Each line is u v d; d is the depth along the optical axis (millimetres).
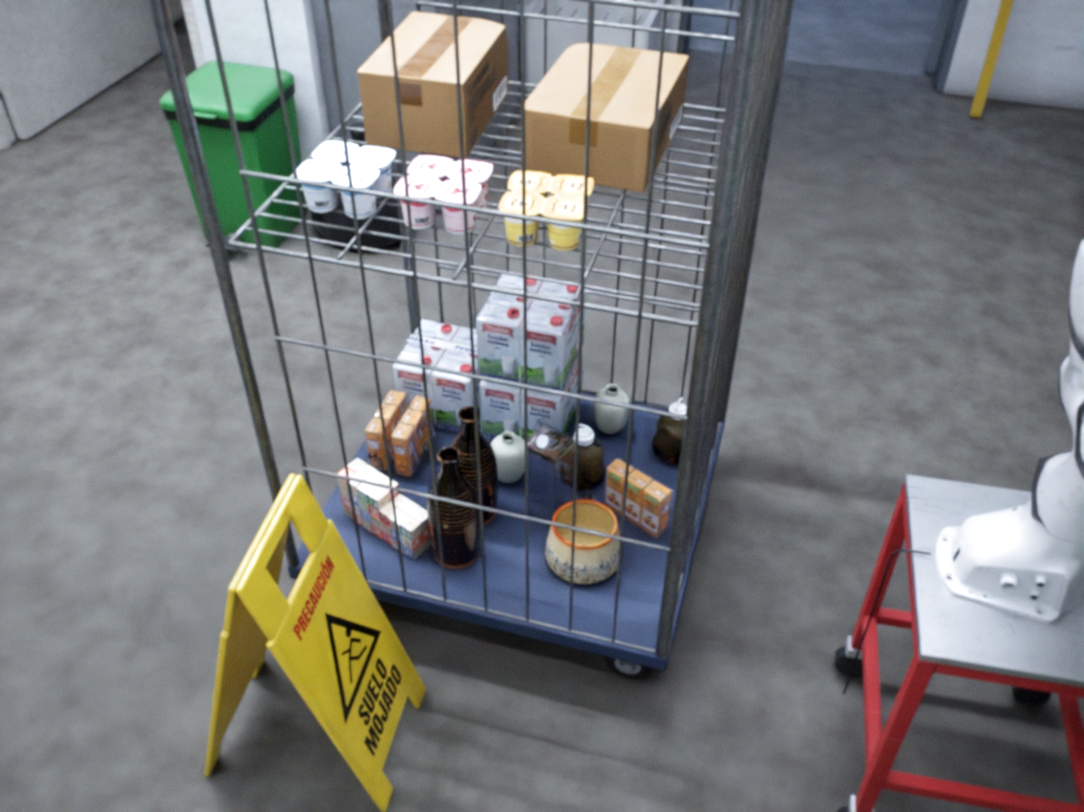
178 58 1419
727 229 1338
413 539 2105
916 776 1750
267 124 3086
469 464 2094
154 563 2350
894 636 2208
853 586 2309
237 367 2875
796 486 2540
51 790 1940
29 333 2987
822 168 3731
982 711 2073
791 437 2671
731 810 1916
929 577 1614
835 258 3294
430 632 2211
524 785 1951
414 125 1801
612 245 3346
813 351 2938
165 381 2829
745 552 2381
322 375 2850
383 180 1695
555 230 1572
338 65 3236
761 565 2353
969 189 3622
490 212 1426
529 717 2059
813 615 2249
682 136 3911
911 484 1765
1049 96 4090
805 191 3608
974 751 2007
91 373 2853
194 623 2227
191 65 4375
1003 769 1979
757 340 2975
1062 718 1859
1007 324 3036
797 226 3436
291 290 3152
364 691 1866
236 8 3153
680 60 1847
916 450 2636
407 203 1464
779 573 2335
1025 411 2750
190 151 1504
